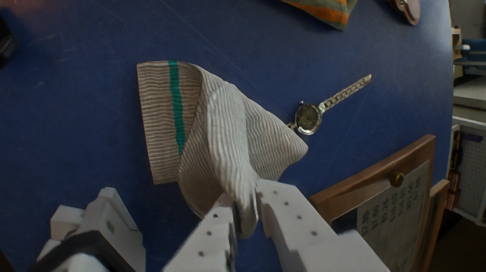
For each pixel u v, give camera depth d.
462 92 1.391
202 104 0.160
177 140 0.169
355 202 0.220
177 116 0.165
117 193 0.165
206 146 0.099
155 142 0.164
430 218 0.320
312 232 0.072
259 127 0.176
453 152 1.137
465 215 1.147
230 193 0.095
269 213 0.094
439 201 0.318
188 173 0.166
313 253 0.053
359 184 0.216
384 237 0.253
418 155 0.243
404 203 0.252
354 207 0.221
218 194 0.174
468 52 1.433
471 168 1.100
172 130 0.166
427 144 0.245
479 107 1.183
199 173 0.171
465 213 1.146
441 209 0.315
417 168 0.246
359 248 0.051
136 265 0.121
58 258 0.077
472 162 1.089
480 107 1.175
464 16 1.652
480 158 1.032
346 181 0.221
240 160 0.104
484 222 0.978
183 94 0.164
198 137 0.168
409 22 0.210
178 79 0.160
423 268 0.358
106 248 0.089
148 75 0.153
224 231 0.081
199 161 0.172
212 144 0.098
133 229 0.164
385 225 0.247
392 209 0.245
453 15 1.582
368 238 0.241
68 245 0.085
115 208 0.153
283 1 0.163
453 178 1.155
